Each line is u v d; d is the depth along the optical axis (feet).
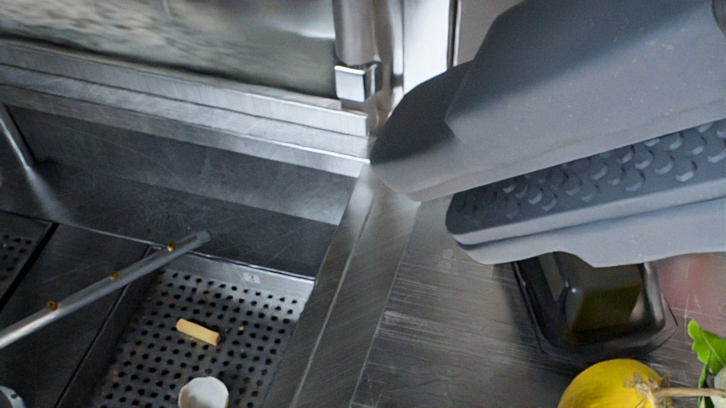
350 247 1.896
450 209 0.482
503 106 0.333
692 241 0.365
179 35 2.132
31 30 2.244
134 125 2.132
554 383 1.703
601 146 0.333
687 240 0.366
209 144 2.124
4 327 2.329
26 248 2.600
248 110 2.093
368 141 2.073
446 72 0.419
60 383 2.238
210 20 2.065
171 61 2.217
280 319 2.496
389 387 1.679
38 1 2.149
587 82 0.299
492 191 0.450
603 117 0.311
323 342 1.734
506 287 1.837
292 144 2.055
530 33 0.340
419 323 1.771
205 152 2.460
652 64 0.277
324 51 2.062
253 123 2.089
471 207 0.458
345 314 1.777
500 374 1.709
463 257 1.878
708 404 1.558
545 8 0.343
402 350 1.730
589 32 0.300
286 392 1.676
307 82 2.164
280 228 2.581
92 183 2.648
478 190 0.463
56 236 2.520
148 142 2.484
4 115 2.495
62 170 2.673
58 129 2.534
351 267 1.849
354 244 1.902
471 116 0.348
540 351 1.746
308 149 2.052
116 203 2.606
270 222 2.593
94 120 2.153
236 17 2.038
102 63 2.081
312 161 2.085
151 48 2.194
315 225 2.595
